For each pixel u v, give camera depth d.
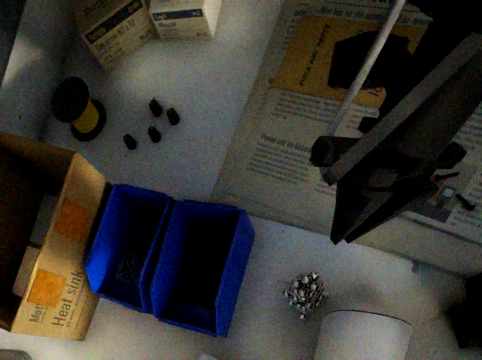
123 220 0.476
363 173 0.223
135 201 0.473
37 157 0.454
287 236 0.435
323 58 0.434
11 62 0.513
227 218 0.412
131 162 0.523
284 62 0.451
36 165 0.494
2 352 0.511
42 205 0.526
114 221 0.460
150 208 0.479
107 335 0.509
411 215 0.383
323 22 0.438
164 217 0.409
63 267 0.430
